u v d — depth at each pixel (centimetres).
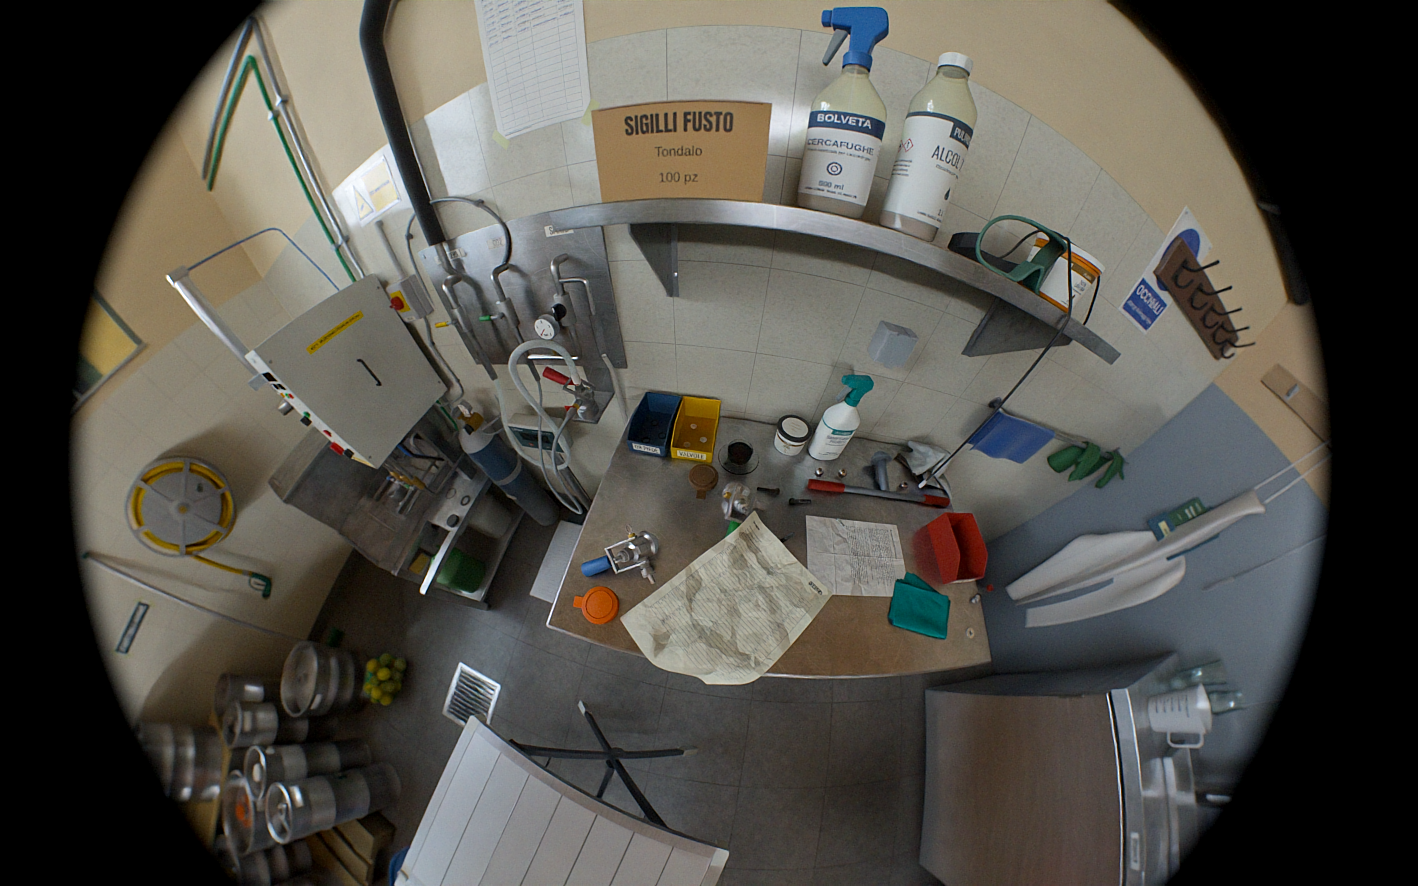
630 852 24.9
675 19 13.1
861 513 58.6
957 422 61.6
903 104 17.3
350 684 57.5
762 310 51.7
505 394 85.3
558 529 133.9
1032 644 70.1
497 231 40.2
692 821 60.0
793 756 77.2
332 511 72.5
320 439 70.3
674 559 51.8
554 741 77.1
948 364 49.7
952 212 27.0
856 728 82.1
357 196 26.4
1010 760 33.2
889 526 56.2
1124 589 35.6
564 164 31.5
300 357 29.0
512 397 86.1
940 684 88.1
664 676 100.4
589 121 25.6
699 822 59.7
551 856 21.7
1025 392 47.0
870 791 62.3
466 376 80.1
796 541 54.5
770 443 71.7
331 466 72.0
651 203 21.8
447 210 35.6
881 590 46.9
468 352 70.6
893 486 63.4
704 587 48.4
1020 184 18.2
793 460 68.2
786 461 68.0
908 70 13.1
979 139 16.5
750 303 50.9
